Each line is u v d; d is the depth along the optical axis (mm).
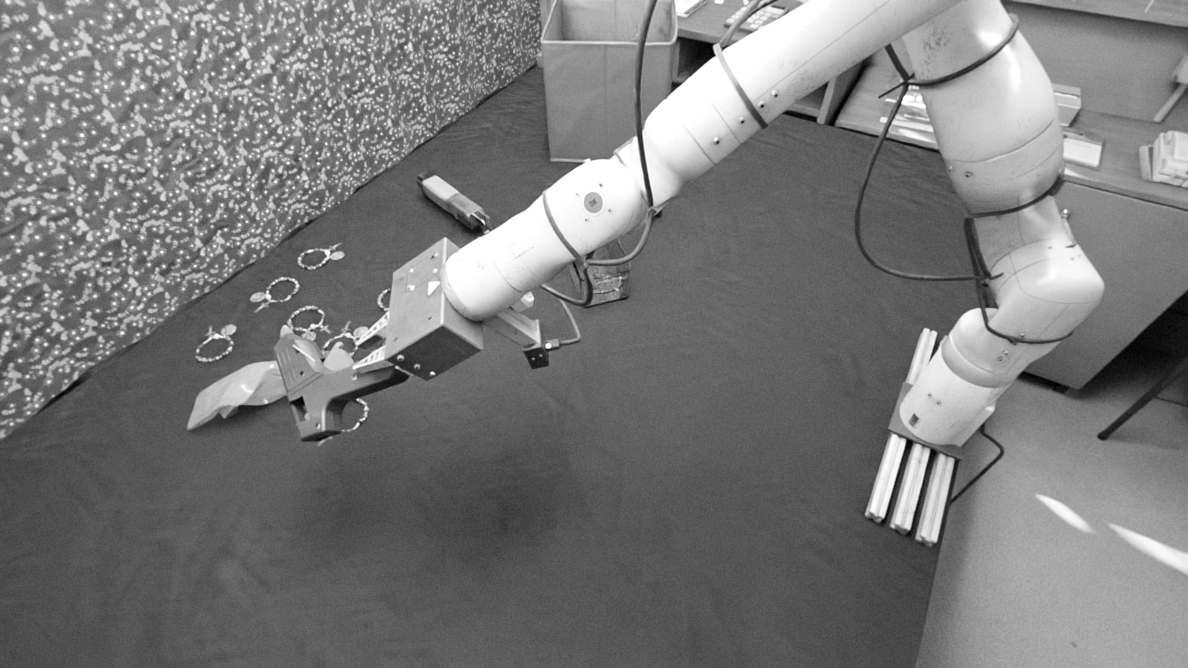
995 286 654
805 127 1459
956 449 828
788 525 787
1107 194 1457
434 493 828
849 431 881
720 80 444
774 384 941
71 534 799
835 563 753
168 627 718
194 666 689
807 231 1193
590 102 1255
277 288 1112
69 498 834
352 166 1285
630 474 841
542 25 1654
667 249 1164
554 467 851
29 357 902
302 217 1234
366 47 1197
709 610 718
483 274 543
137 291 999
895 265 1121
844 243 1166
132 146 906
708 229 1203
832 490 819
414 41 1301
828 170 1334
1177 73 1498
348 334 1020
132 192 937
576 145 1342
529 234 520
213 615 726
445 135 1468
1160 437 1814
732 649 689
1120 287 1590
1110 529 1627
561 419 905
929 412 803
